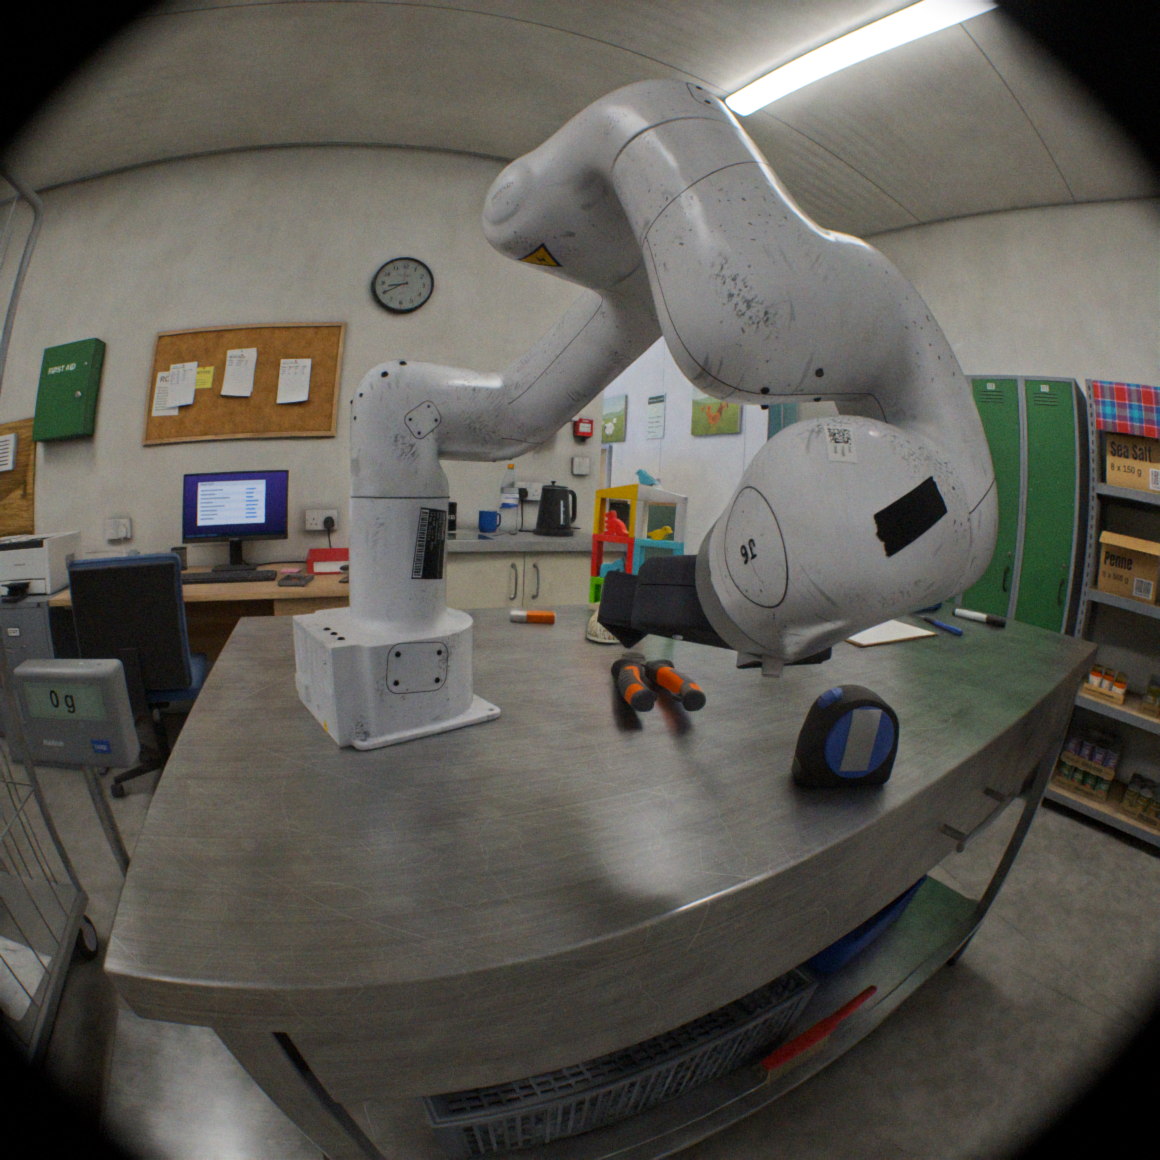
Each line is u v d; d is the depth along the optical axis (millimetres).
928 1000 798
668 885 244
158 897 169
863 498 147
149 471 1916
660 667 528
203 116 1226
